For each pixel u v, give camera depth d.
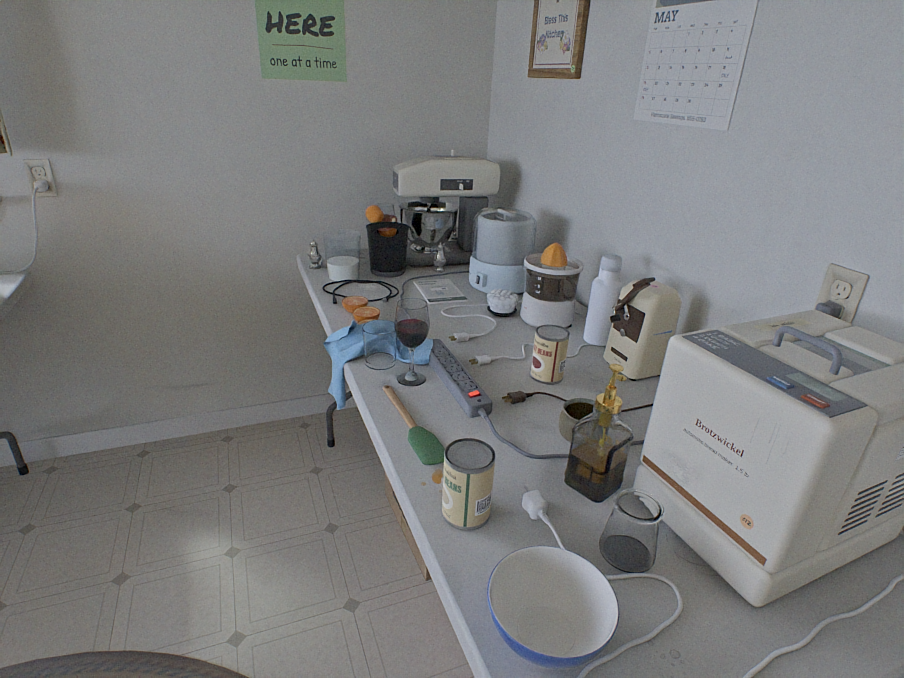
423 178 1.762
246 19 1.649
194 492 1.857
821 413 0.562
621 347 1.214
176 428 2.114
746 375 0.635
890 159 0.829
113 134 1.644
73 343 1.852
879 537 0.738
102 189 1.694
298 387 2.254
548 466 0.921
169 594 1.488
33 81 1.517
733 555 0.681
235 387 2.148
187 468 1.968
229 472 1.960
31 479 1.872
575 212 1.631
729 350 0.690
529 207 1.880
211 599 1.481
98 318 1.849
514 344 1.349
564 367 1.182
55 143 1.598
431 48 1.888
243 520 1.752
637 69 1.313
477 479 0.742
